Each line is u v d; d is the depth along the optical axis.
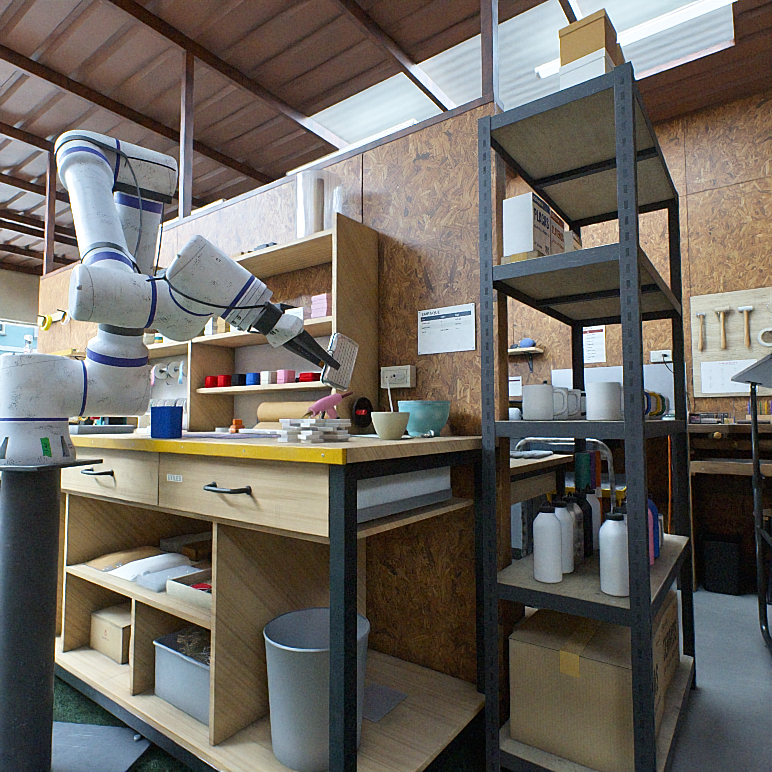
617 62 1.521
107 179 1.172
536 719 1.325
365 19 2.539
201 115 3.412
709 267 3.306
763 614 2.222
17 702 1.265
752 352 3.136
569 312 1.971
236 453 1.143
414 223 1.760
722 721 1.608
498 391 1.548
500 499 1.529
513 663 1.367
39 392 1.311
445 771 1.373
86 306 0.871
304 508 1.051
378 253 1.848
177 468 1.329
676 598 1.785
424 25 2.634
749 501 3.126
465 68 3.046
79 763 1.379
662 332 3.450
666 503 3.389
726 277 3.249
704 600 2.675
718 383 3.231
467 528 1.588
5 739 1.254
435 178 1.718
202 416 2.149
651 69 3.015
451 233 1.671
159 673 1.457
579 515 1.509
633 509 1.160
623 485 2.422
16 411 1.289
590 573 1.418
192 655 1.461
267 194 2.229
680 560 1.615
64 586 1.751
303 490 1.055
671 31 2.757
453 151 1.681
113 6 2.410
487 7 1.648
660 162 1.663
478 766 1.390
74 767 1.363
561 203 1.980
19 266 6.736
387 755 1.205
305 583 1.505
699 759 1.429
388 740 1.261
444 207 1.692
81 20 2.612
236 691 1.297
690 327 3.354
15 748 1.258
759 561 2.239
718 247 3.282
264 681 1.370
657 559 1.557
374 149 1.882
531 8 2.525
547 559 1.334
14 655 1.268
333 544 1.000
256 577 1.361
